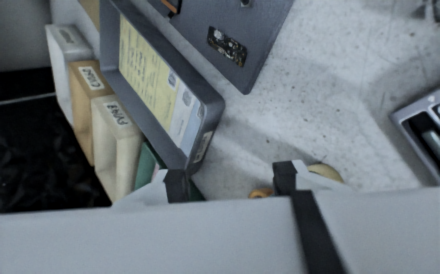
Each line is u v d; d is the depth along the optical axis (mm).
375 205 79
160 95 334
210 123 250
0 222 89
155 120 362
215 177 302
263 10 182
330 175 178
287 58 187
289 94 195
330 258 51
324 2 158
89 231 80
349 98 163
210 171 306
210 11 221
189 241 72
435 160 132
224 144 271
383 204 79
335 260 50
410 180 150
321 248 54
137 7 324
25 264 70
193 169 305
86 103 543
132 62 367
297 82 187
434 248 62
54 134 597
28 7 610
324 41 164
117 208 92
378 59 145
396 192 85
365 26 145
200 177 328
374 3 139
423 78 132
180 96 299
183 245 71
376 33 142
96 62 478
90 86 435
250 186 259
